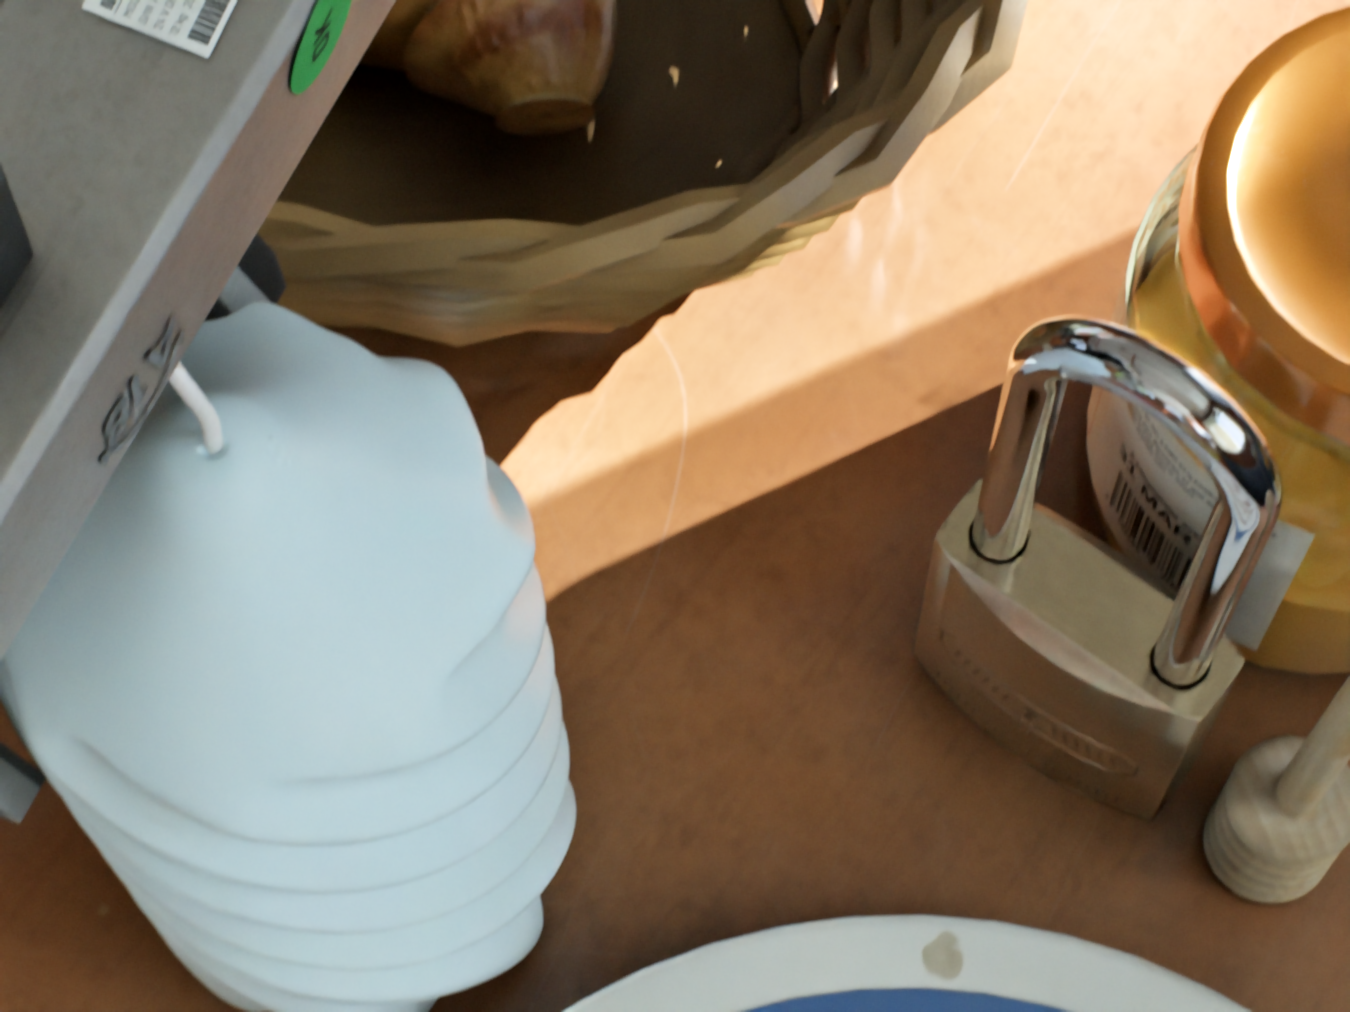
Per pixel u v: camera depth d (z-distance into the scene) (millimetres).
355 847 377
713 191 426
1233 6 529
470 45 481
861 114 431
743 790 477
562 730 450
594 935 469
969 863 472
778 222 423
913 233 514
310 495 337
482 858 414
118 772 353
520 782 405
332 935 411
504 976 467
